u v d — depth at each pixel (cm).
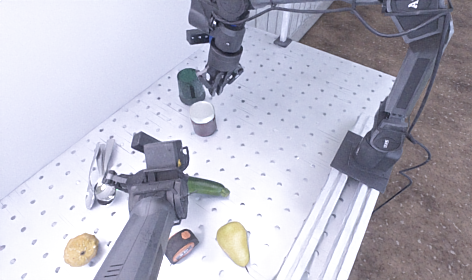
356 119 75.4
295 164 65.9
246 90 83.7
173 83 86.2
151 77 84.3
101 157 64.1
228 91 83.4
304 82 85.9
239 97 81.6
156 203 28.8
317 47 233.1
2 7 44.5
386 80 86.4
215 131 74.5
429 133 169.4
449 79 204.1
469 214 134.6
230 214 57.9
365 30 251.7
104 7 60.1
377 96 81.5
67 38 56.4
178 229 55.8
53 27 53.0
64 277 49.9
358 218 53.6
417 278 116.1
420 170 151.7
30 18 48.9
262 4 40.7
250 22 142.2
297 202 59.5
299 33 230.6
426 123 174.9
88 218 57.4
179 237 48.4
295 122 74.9
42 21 50.8
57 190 61.8
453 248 124.0
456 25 257.5
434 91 195.3
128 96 79.7
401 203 138.9
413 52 35.6
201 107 67.7
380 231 129.7
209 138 71.5
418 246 124.9
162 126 74.4
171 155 37.4
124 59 71.9
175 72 89.9
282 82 86.0
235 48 50.7
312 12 37.7
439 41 32.9
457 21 262.7
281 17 178.4
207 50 98.2
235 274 50.2
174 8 78.6
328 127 73.6
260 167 65.5
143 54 76.9
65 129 66.3
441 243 125.6
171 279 49.7
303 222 57.7
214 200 60.0
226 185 62.4
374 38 242.5
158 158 37.2
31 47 51.3
